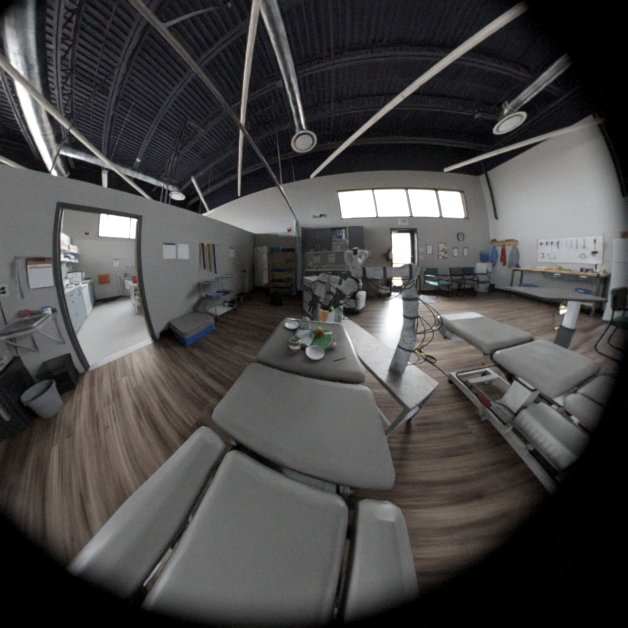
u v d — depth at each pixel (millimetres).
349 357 497
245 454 141
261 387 391
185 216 1814
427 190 1739
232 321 2063
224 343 1411
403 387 281
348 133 2168
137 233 1120
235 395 346
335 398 295
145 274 1218
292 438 180
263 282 3963
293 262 3520
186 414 446
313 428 202
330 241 2980
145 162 2454
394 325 1274
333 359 511
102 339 817
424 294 1911
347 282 634
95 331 885
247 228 4500
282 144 2939
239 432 201
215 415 251
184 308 1781
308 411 266
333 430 180
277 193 3867
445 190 1391
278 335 815
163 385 621
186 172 3651
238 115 1872
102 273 2150
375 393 510
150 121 1298
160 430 275
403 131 1420
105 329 1033
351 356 500
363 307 1964
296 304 2824
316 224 3408
